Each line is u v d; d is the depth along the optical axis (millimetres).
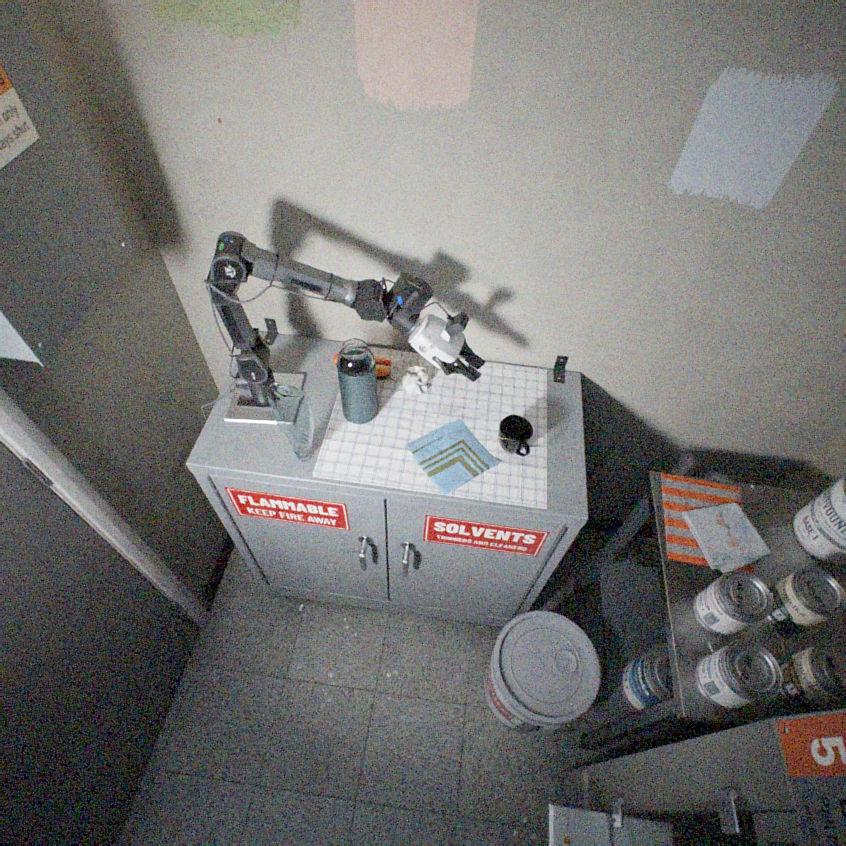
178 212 1209
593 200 1065
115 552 1292
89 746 1293
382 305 1078
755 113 908
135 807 1542
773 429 1546
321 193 1127
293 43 911
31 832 1128
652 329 1307
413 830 1545
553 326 1338
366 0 850
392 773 1626
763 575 1250
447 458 1249
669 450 1686
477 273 1239
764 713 1069
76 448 1104
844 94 871
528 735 1709
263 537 1500
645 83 893
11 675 1013
